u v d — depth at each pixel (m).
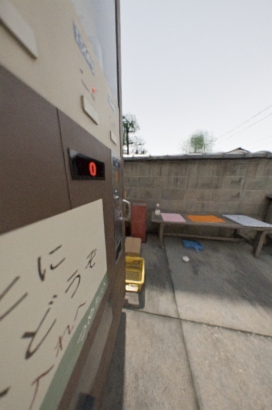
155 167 1.501
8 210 0.104
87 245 0.240
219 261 1.115
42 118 0.132
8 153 0.102
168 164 1.468
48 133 0.141
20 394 0.119
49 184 0.145
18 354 0.116
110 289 0.405
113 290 0.442
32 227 0.125
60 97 0.161
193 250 1.289
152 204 1.630
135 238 1.315
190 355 0.511
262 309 0.699
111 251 0.401
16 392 0.115
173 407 0.394
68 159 0.176
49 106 0.141
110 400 0.405
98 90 0.271
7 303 0.105
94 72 0.249
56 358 0.166
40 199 0.133
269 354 0.517
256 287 0.844
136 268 1.005
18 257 0.113
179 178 1.486
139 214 1.370
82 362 0.237
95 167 0.258
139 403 0.400
